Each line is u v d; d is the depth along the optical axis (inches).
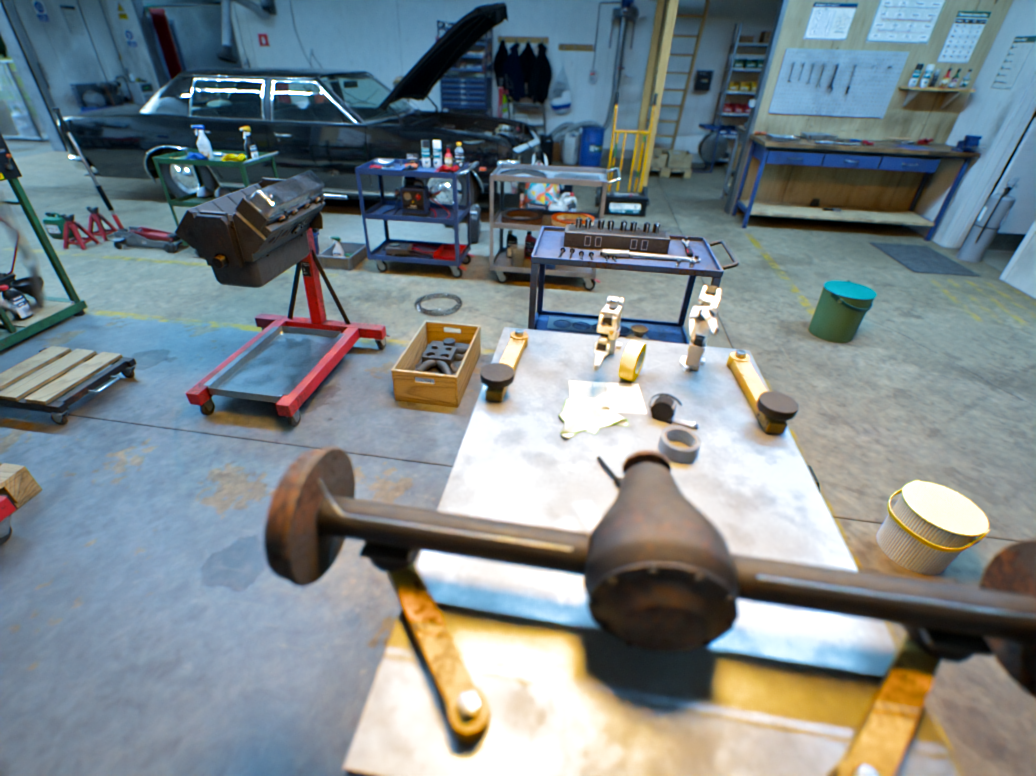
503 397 61.25
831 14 191.63
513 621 37.57
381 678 33.93
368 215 154.44
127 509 79.29
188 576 69.48
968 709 56.91
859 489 86.32
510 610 38.31
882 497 84.82
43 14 322.58
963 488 86.97
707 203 255.79
